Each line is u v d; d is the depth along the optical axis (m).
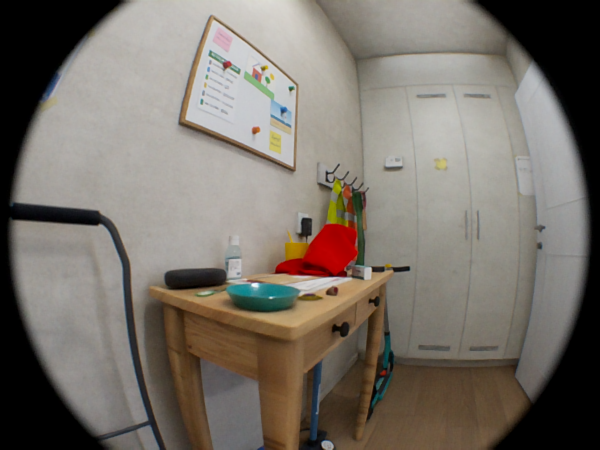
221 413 0.664
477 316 1.495
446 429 0.872
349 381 1.585
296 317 0.359
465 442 0.713
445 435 0.825
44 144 0.267
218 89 0.656
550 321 0.861
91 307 0.374
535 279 1.160
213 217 0.688
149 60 0.446
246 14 0.723
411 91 1.777
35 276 0.264
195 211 0.632
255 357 0.393
